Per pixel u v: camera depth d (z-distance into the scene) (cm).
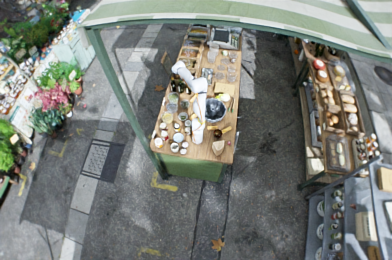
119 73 361.4
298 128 302.8
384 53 54.8
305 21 64.1
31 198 252.5
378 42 59.9
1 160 223.0
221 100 221.8
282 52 384.2
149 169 277.6
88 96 339.3
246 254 224.7
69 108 299.3
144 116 316.3
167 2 72.0
